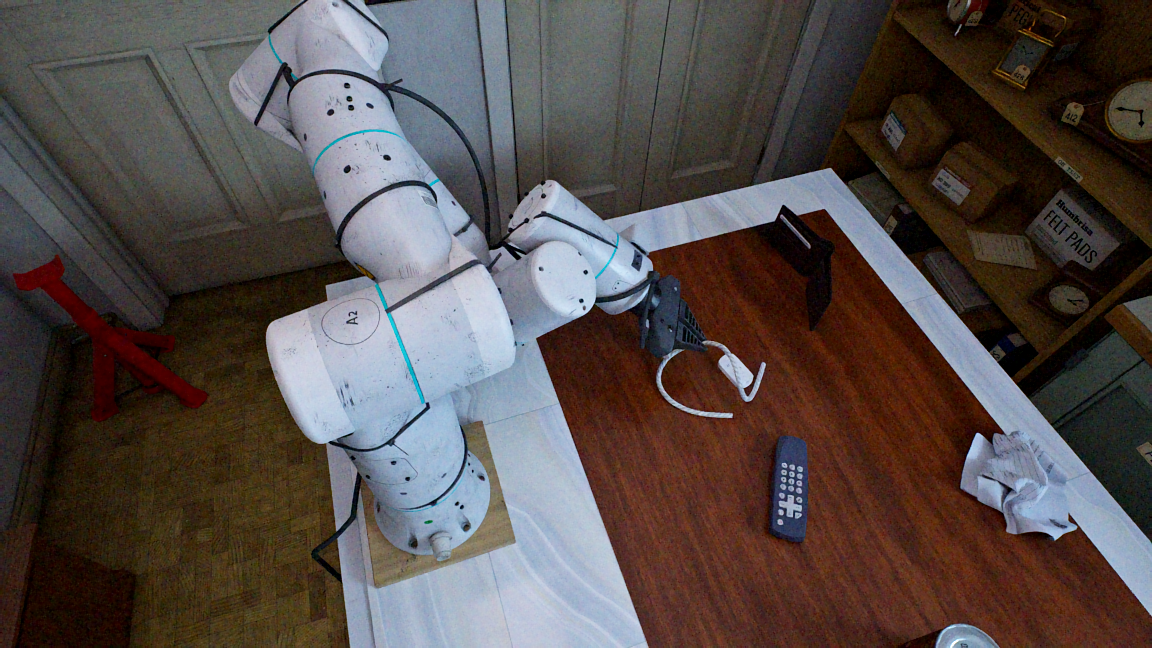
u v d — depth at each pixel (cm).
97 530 160.9
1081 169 127.6
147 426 178.0
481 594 81.7
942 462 93.4
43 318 183.4
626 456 93.2
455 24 150.1
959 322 108.7
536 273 73.4
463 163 183.2
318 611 150.5
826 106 207.9
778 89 196.1
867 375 102.0
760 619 80.4
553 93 174.8
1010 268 158.2
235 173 176.0
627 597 81.8
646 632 79.3
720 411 97.8
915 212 181.0
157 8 138.5
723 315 108.7
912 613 81.1
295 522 162.9
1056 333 146.6
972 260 159.5
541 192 80.4
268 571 155.7
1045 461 90.0
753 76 190.2
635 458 93.0
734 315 108.7
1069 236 154.1
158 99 154.9
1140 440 99.8
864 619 80.6
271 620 149.2
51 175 156.9
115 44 141.7
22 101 145.4
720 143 207.9
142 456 172.8
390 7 142.6
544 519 87.6
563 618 80.2
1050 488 91.2
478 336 55.3
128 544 159.0
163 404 182.2
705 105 193.1
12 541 119.4
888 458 93.6
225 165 173.1
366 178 59.7
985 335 171.8
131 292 184.3
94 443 174.8
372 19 74.2
